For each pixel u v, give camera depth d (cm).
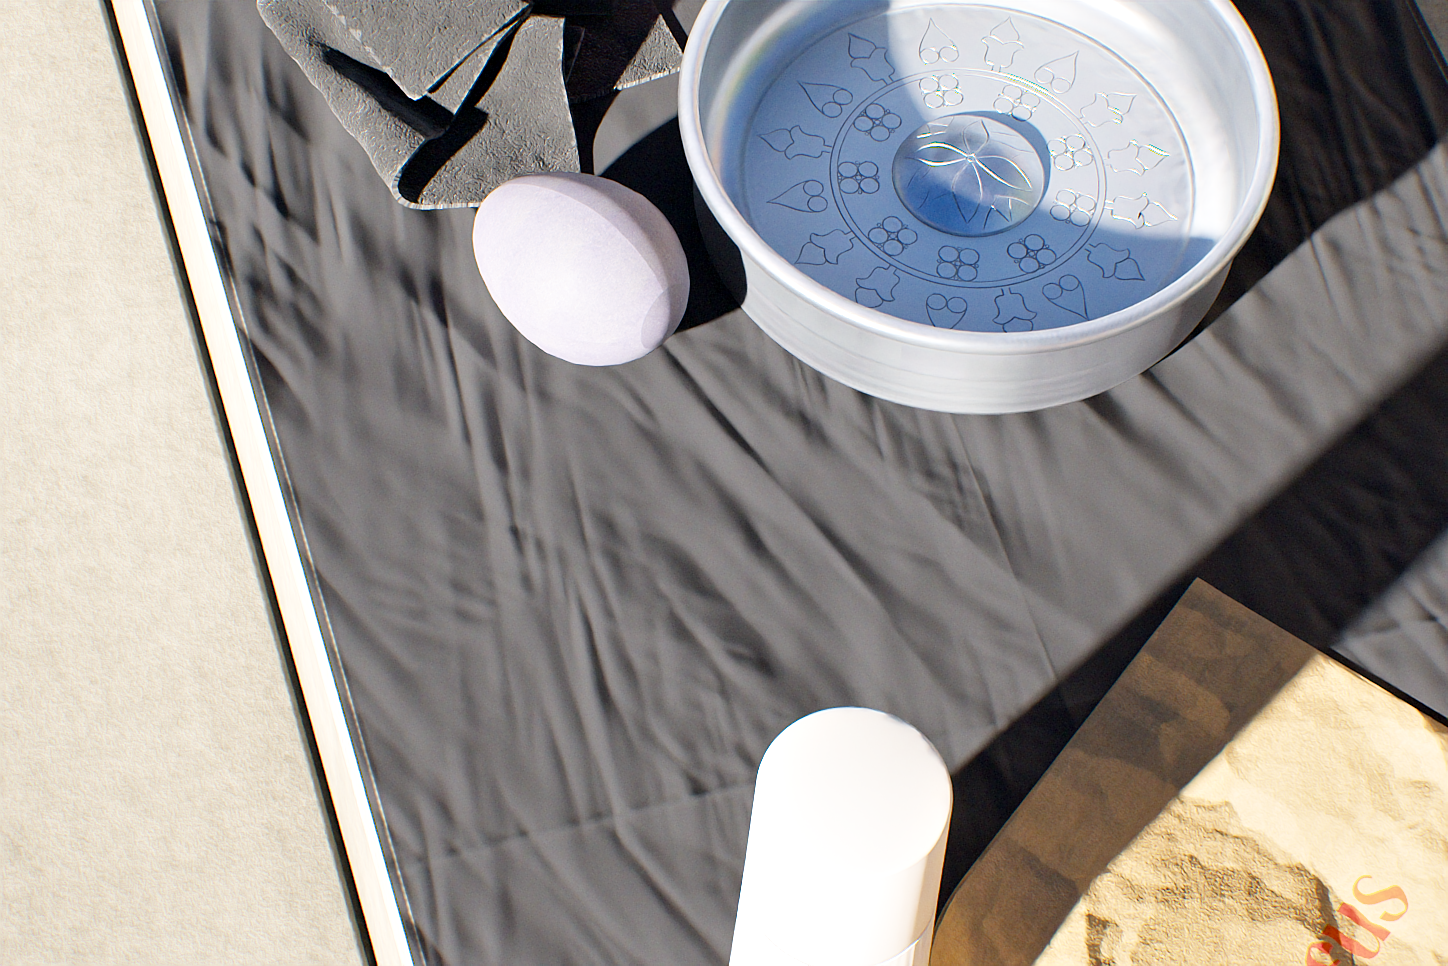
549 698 121.0
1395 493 127.0
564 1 135.6
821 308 124.2
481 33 132.8
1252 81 130.2
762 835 104.3
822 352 127.1
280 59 135.1
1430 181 134.5
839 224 130.7
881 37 135.5
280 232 130.8
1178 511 126.2
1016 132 133.1
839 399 128.1
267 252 130.3
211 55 135.0
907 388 126.7
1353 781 120.6
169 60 134.8
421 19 133.0
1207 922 117.6
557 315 124.3
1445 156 135.1
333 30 133.8
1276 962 116.9
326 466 125.6
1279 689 122.3
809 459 126.6
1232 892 118.2
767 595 123.6
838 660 122.3
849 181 131.8
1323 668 122.8
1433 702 122.5
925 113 133.6
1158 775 120.4
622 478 125.9
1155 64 135.3
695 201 131.2
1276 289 131.5
